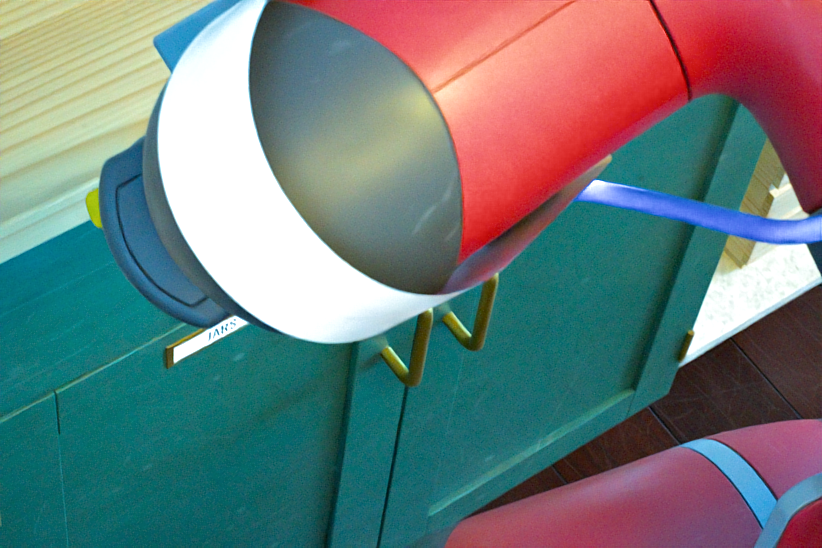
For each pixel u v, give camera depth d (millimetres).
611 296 1806
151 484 1524
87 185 1150
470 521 876
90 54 1200
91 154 1162
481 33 537
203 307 659
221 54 538
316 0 550
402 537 1917
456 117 538
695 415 2182
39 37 1203
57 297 1237
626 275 1791
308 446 1647
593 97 547
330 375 1573
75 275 1231
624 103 554
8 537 1431
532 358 1802
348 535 1828
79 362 1311
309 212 529
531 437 1951
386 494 1819
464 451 1870
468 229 555
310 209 529
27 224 1141
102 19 1215
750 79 560
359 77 532
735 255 2152
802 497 661
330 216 530
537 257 1645
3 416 1310
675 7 542
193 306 661
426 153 534
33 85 1184
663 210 590
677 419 2178
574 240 1665
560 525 853
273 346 1477
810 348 2241
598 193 612
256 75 535
